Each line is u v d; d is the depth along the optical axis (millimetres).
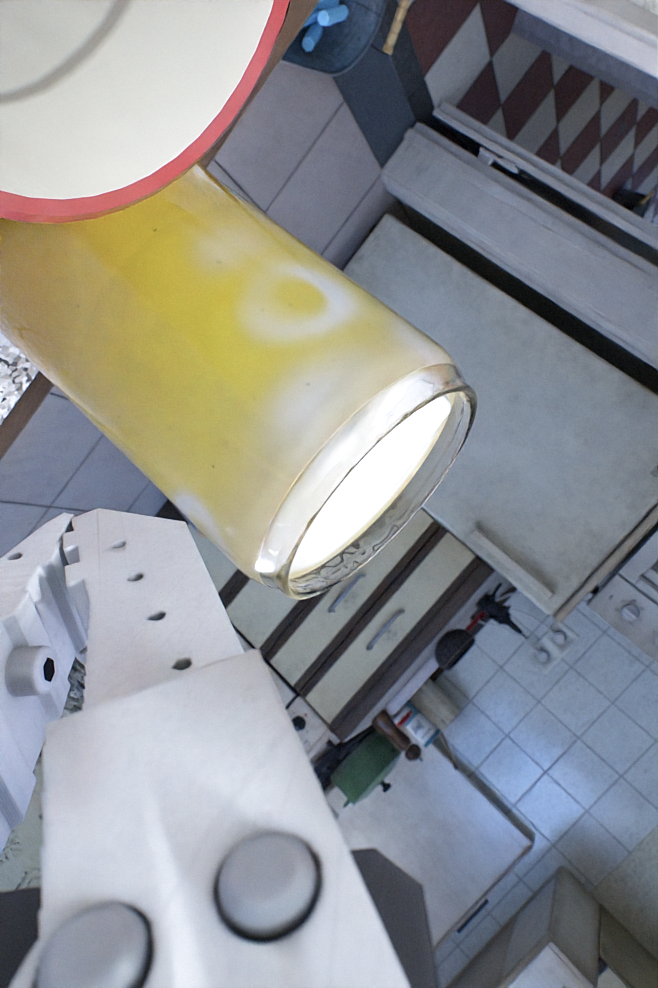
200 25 129
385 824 2351
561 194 1784
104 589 88
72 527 108
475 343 1828
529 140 2388
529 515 1741
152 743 52
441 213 1839
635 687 2170
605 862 2160
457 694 2356
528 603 2301
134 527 102
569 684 2236
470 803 2260
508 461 1771
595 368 1718
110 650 77
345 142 1728
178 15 130
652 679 2156
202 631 77
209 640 76
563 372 1744
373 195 1952
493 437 1790
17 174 116
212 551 2075
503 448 1778
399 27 1394
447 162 1826
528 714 2272
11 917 51
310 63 1355
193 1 129
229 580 2045
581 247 1688
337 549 180
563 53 1705
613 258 1660
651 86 1614
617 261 1656
